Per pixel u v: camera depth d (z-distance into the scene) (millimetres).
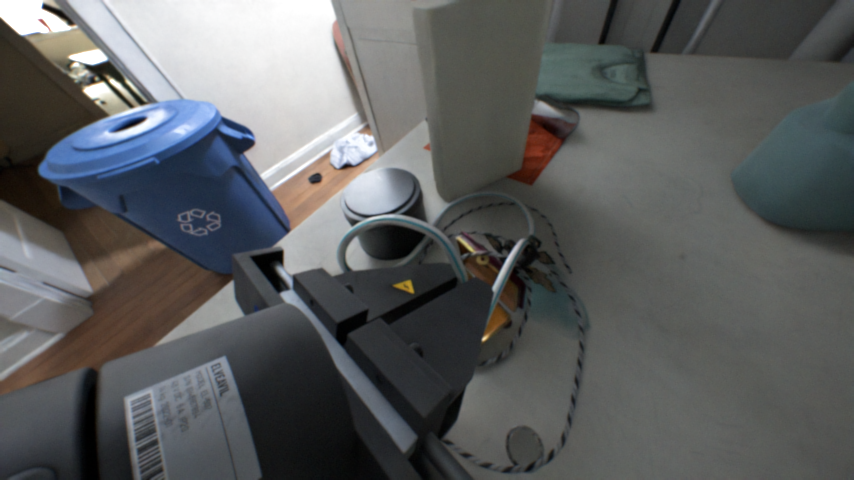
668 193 277
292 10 1616
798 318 185
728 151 312
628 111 397
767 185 229
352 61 1050
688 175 292
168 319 1250
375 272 129
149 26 1165
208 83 1400
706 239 235
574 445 153
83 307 1292
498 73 220
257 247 1344
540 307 209
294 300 99
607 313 201
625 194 282
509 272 158
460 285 134
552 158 338
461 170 274
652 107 397
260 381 54
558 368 180
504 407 168
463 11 176
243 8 1416
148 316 1272
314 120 1993
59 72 2666
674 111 383
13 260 1146
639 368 175
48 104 2686
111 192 891
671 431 152
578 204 280
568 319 200
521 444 155
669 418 156
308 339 65
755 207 243
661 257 228
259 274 107
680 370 172
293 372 58
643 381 170
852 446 141
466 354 92
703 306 197
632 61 498
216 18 1339
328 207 318
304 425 54
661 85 442
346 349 82
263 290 99
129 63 1142
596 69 485
